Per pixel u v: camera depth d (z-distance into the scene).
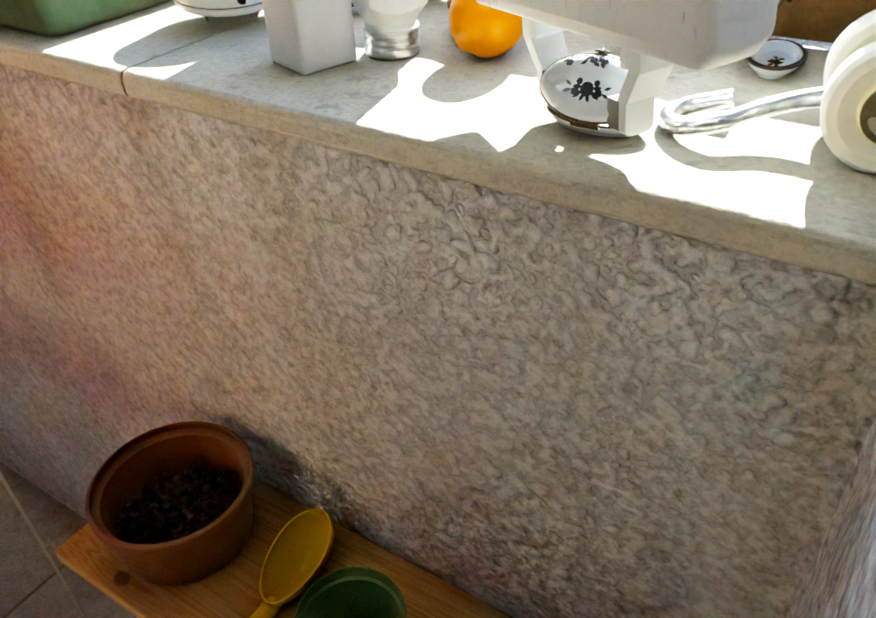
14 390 1.166
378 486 0.704
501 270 0.472
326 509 0.791
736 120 0.380
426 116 0.442
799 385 0.398
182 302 0.721
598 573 0.588
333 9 0.495
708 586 0.525
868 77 0.338
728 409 0.432
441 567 0.723
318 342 0.629
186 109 0.512
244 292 0.648
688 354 0.427
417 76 0.496
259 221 0.582
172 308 0.738
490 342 0.513
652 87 0.354
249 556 0.748
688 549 0.516
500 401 0.541
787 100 0.380
